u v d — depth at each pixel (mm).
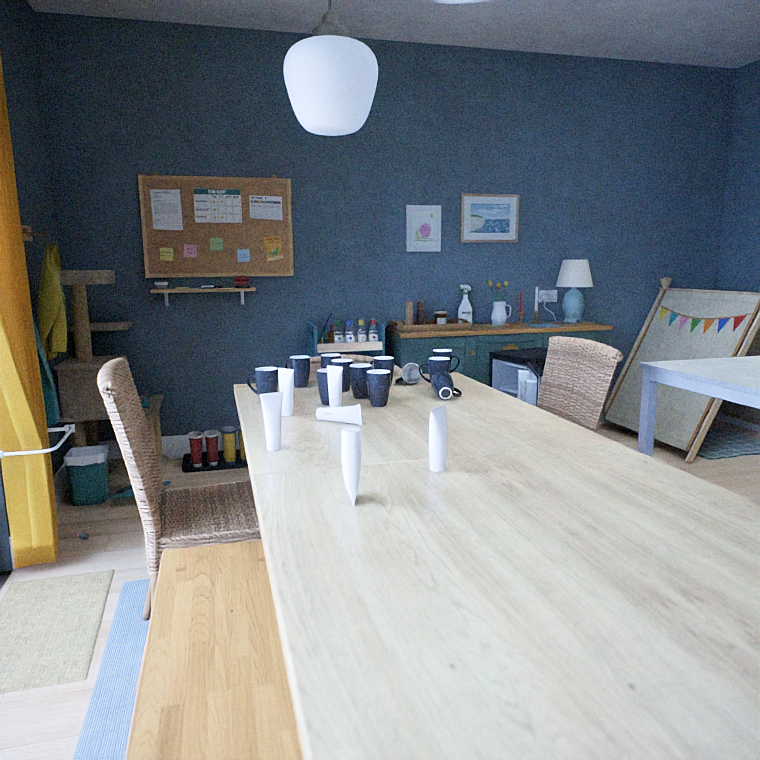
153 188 3761
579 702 705
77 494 3254
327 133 1853
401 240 4213
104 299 3813
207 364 4036
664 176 4627
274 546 1102
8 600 2345
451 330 3999
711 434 4490
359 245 4147
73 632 2138
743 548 1078
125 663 1968
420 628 851
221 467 3822
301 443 1732
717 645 807
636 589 946
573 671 759
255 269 3995
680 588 948
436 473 1476
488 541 1114
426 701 709
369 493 1351
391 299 4268
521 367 3521
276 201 3952
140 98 3669
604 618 870
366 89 1757
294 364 2480
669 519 1201
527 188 4373
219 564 1648
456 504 1285
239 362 4085
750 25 3770
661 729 663
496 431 1837
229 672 1211
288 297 4091
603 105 4406
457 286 4371
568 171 4428
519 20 3658
